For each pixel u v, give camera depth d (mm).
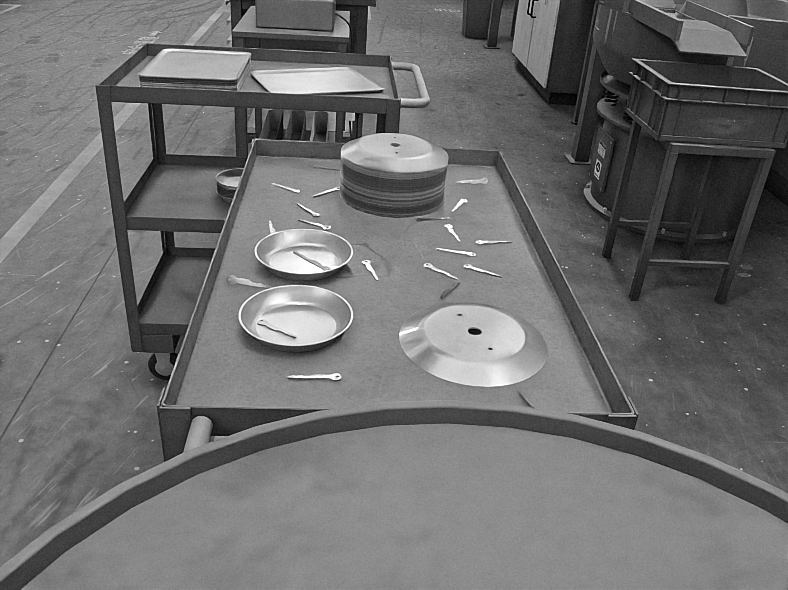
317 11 2619
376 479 461
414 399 794
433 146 1244
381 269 1044
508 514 443
